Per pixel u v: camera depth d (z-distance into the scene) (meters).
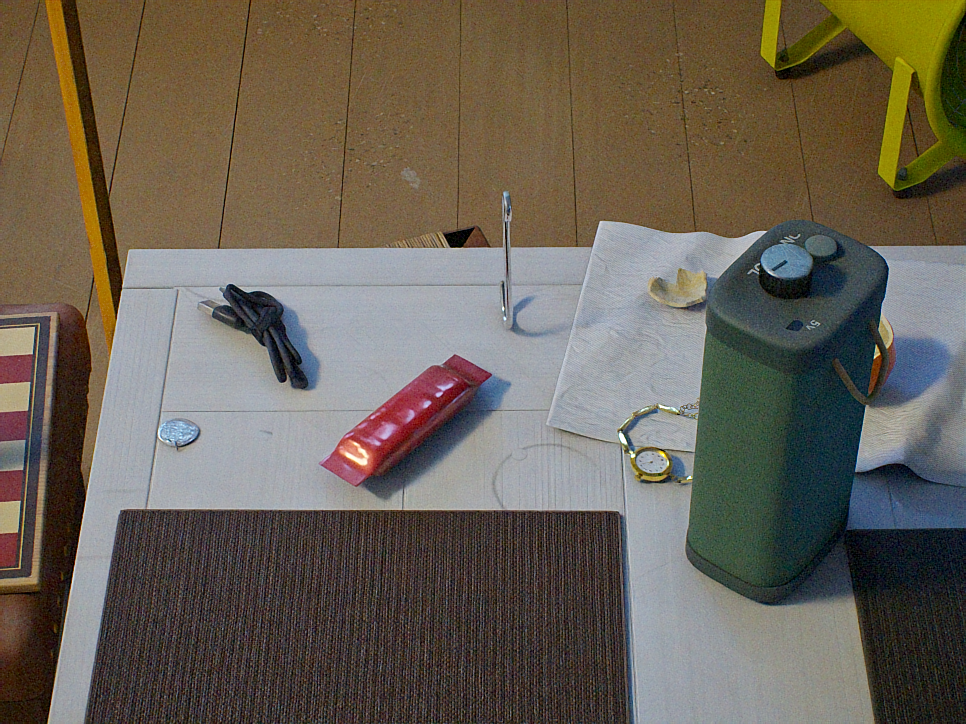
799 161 2.691
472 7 2.918
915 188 2.654
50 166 2.695
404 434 1.317
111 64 2.838
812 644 1.231
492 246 2.586
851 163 2.688
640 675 1.217
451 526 1.291
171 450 1.339
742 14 2.904
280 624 1.242
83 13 2.916
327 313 1.423
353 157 2.703
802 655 1.226
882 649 1.226
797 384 1.125
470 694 1.206
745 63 2.829
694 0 2.926
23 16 2.912
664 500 1.308
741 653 1.227
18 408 1.875
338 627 1.240
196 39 2.874
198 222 2.620
